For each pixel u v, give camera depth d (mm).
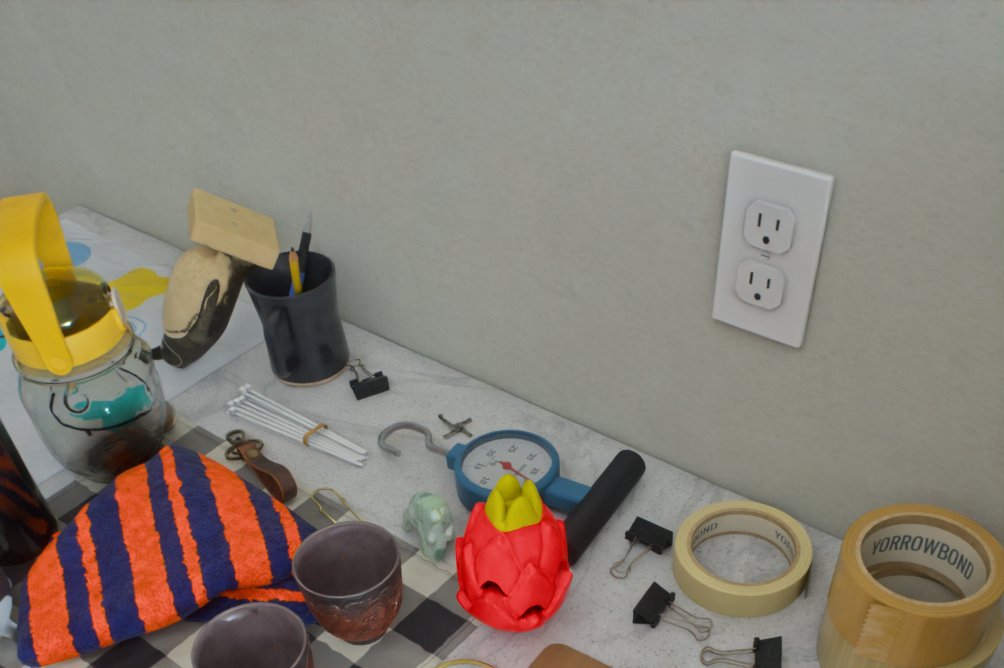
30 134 1172
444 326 901
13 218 702
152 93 965
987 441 626
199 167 992
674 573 735
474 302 854
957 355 603
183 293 882
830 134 569
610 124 658
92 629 700
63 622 701
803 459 730
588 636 707
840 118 560
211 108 920
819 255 616
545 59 659
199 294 881
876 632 598
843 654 638
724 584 697
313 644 718
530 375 867
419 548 776
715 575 736
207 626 640
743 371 715
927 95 523
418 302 903
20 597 728
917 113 532
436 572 757
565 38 639
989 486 645
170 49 905
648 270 713
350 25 749
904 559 655
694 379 749
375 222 872
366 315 967
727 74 586
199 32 864
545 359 842
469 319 872
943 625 577
